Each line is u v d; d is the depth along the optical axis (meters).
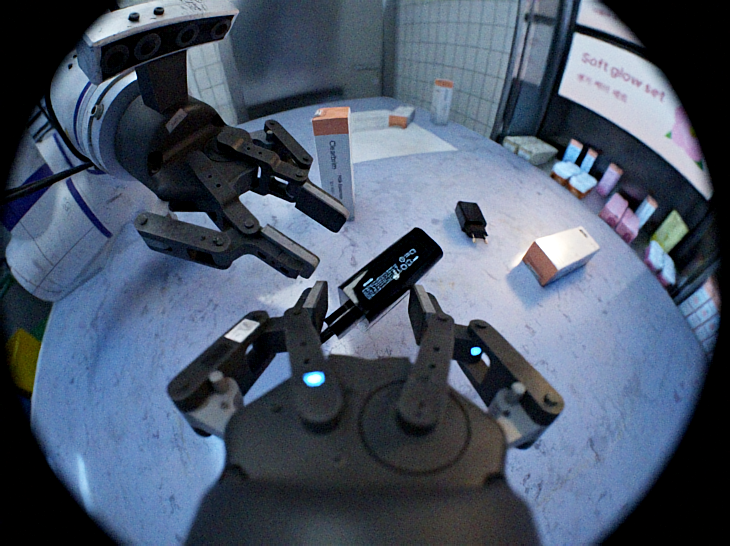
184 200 0.105
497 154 0.493
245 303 0.245
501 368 0.072
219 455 0.145
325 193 0.151
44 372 0.143
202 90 0.675
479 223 0.290
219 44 0.554
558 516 0.085
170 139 0.095
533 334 0.208
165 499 0.104
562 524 0.077
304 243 0.299
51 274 0.104
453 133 0.571
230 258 0.114
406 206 0.342
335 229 0.160
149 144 0.085
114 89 0.063
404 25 0.732
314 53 0.789
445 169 0.421
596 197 0.591
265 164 0.128
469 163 0.445
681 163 0.227
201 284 0.263
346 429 0.051
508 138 0.700
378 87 1.066
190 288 0.259
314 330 0.083
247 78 0.751
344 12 0.659
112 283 0.268
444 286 0.252
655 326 0.178
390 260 0.131
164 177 0.098
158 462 0.127
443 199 0.355
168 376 0.186
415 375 0.063
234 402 0.063
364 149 0.480
